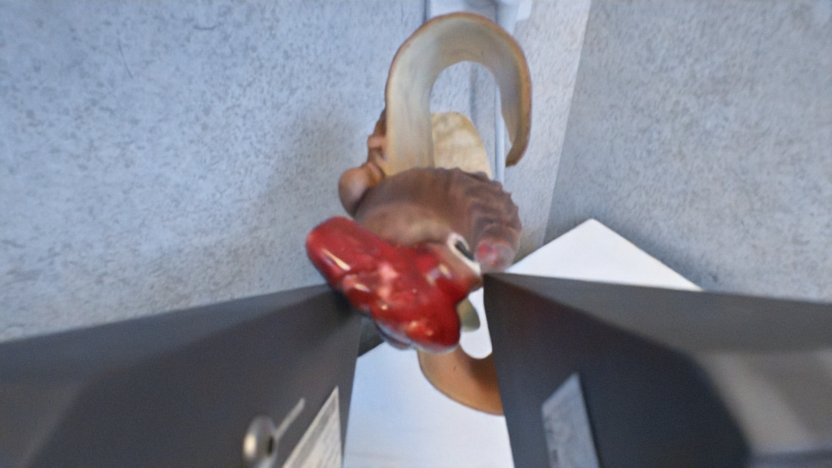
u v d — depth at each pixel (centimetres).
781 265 29.6
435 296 8.9
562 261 36.8
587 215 43.6
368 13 23.8
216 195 24.9
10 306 22.0
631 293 5.0
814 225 26.8
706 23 27.0
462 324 10.4
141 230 23.6
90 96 18.9
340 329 8.8
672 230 35.8
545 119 38.4
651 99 32.4
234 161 24.3
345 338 9.2
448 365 16.8
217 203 25.2
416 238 9.7
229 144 23.6
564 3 31.6
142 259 24.6
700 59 28.2
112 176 21.2
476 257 12.5
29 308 22.6
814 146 25.1
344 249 8.0
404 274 8.5
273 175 26.2
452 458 26.1
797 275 29.0
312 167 27.5
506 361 8.3
